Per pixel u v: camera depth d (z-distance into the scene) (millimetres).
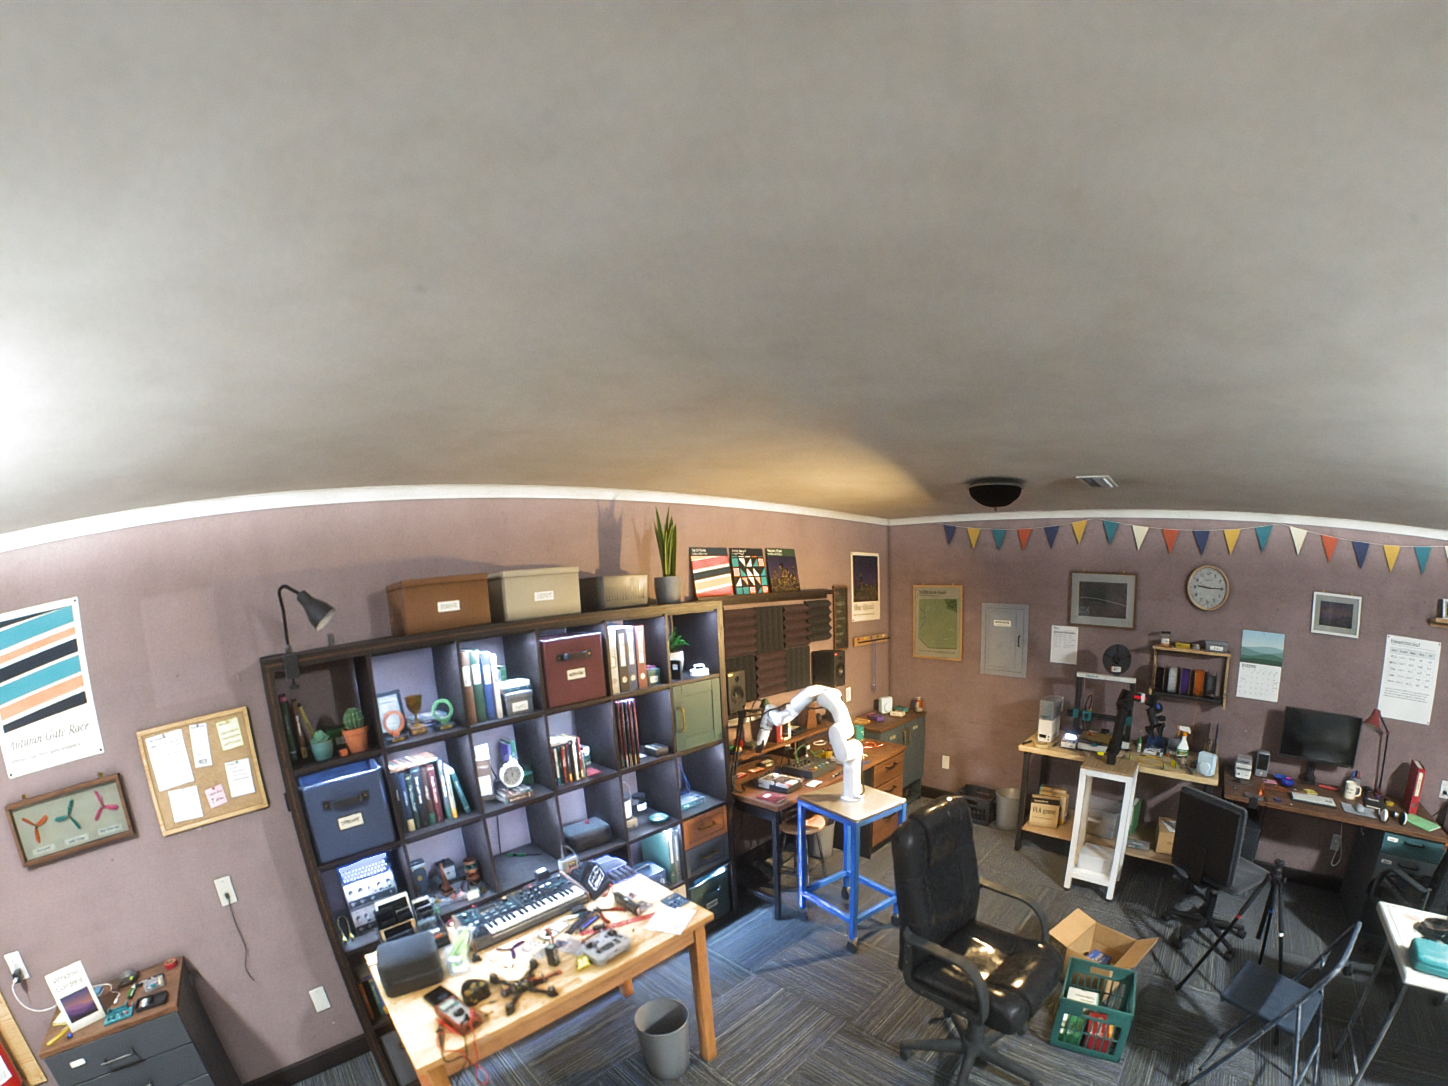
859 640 4779
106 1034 1136
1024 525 4073
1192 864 2606
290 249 505
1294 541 2734
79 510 1074
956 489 3171
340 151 373
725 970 2974
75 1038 1053
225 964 1759
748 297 924
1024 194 563
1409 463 1191
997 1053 2116
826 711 4601
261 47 205
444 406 1290
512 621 2187
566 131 448
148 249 364
